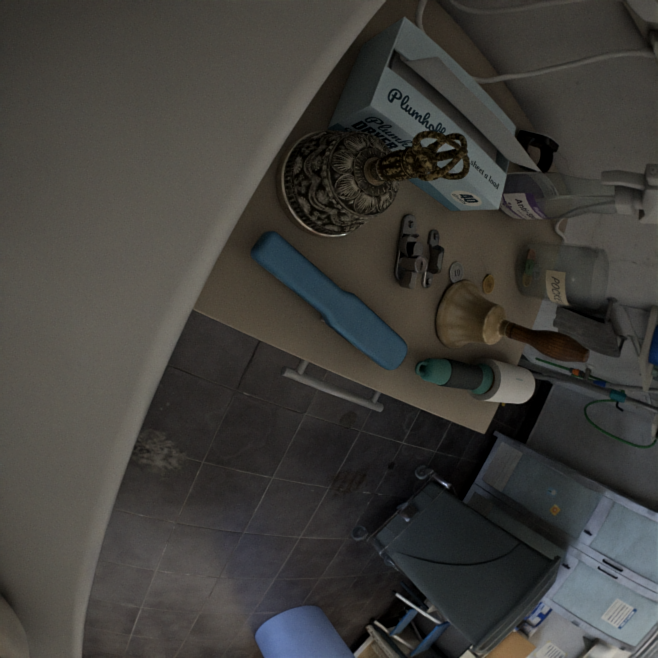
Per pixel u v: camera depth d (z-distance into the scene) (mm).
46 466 55
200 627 1272
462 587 1083
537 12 231
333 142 210
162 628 1168
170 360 1001
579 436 1859
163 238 59
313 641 1323
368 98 214
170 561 1129
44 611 55
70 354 55
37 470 54
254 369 1144
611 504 1230
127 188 54
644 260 505
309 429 1307
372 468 1533
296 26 60
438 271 337
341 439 1397
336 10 63
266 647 1342
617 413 1701
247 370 1133
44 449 54
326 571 1576
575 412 1949
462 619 971
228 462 1169
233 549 1262
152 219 58
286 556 1412
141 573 1074
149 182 56
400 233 319
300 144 237
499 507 1731
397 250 322
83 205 51
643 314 672
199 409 1078
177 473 1081
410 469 1677
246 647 1460
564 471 1527
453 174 171
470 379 361
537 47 281
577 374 1355
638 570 909
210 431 1112
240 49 56
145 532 1058
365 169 208
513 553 1090
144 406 65
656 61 151
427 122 235
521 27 266
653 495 1273
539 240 451
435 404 402
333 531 1516
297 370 397
